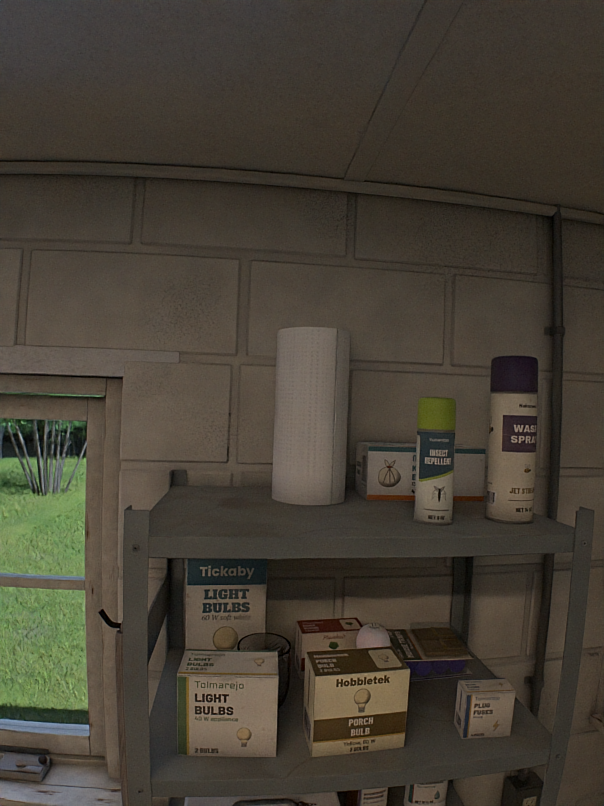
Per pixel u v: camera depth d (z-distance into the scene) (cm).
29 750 88.9
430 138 73.4
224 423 87.4
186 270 86.7
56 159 81.8
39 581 91.0
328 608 89.4
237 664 59.9
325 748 57.8
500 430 64.5
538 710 92.6
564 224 96.0
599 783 97.0
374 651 64.5
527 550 57.3
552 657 95.6
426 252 92.2
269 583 88.1
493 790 93.5
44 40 51.5
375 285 91.0
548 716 95.0
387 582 90.8
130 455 85.3
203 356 87.4
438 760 56.8
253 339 88.1
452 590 92.0
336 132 73.2
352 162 81.3
